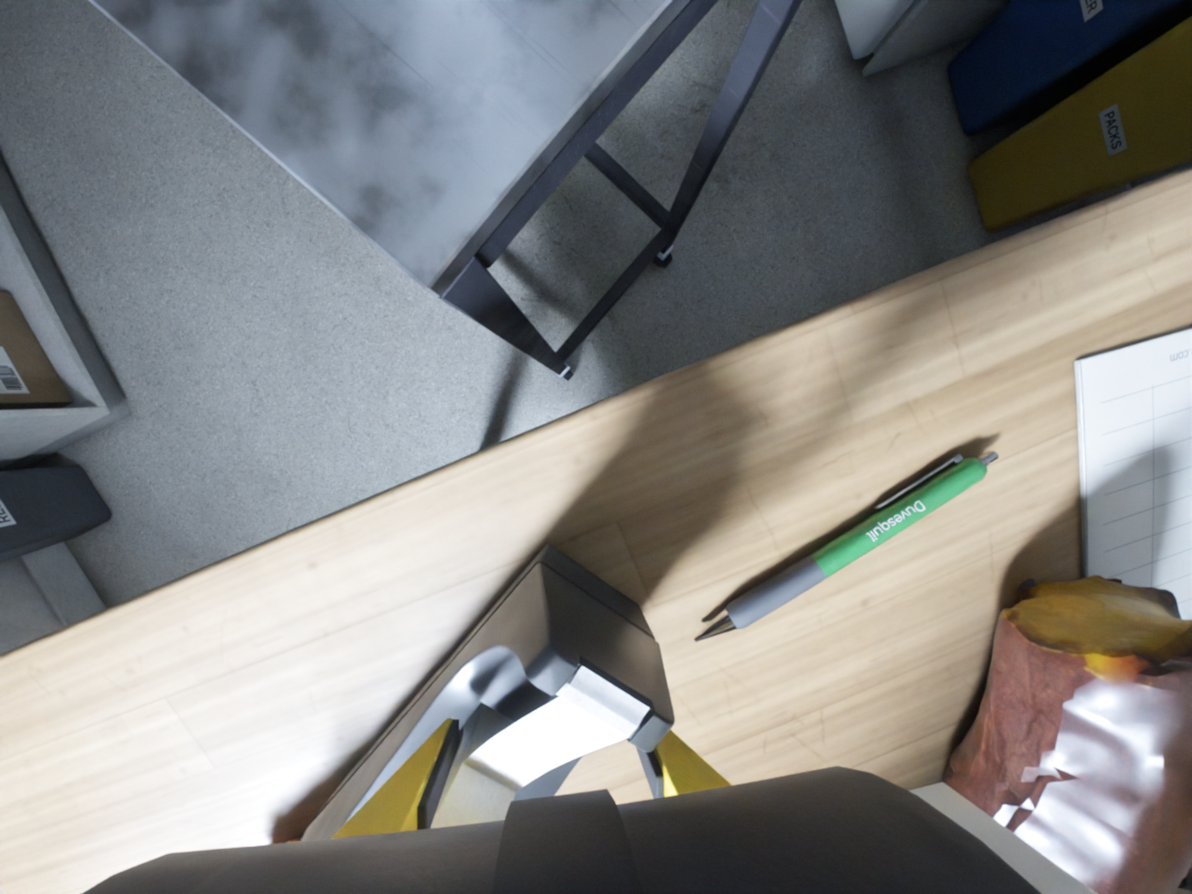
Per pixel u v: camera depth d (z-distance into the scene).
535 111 0.162
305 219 0.904
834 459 0.142
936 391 0.139
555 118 0.163
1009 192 0.879
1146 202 0.131
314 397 0.974
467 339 0.968
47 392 0.810
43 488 0.876
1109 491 0.147
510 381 0.989
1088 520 0.149
